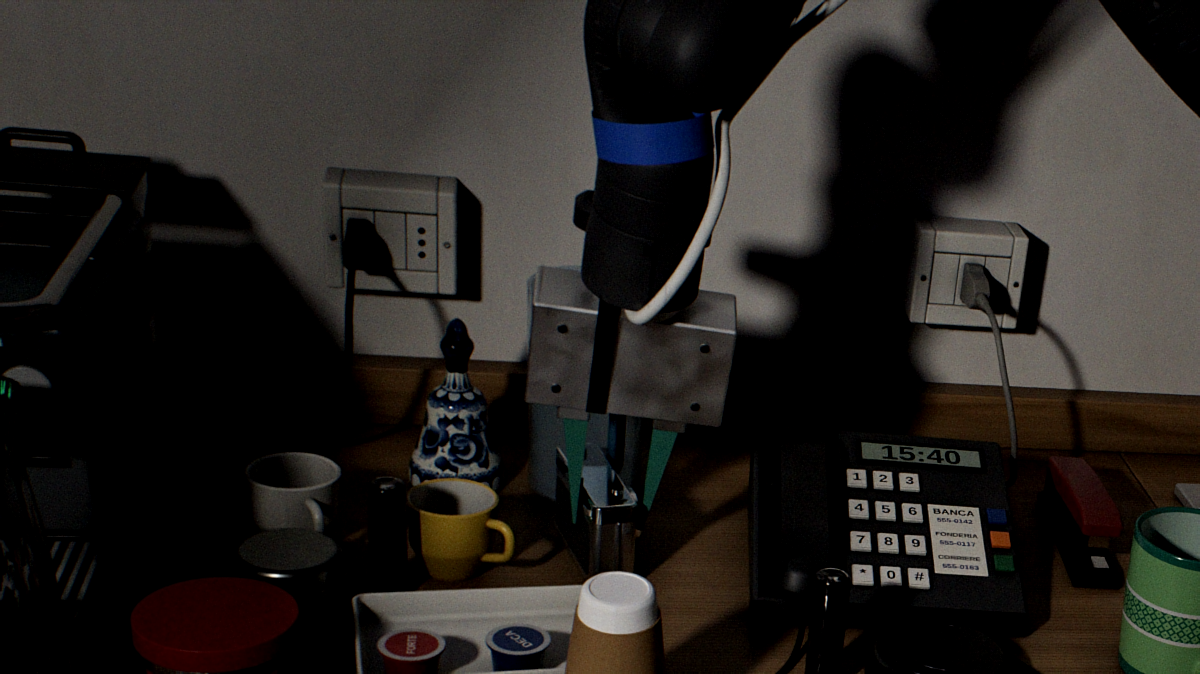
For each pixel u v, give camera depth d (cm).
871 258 151.0
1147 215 156.3
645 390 117.0
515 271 143.1
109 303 107.2
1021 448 160.6
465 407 132.0
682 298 112.6
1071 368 161.5
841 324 153.1
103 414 110.4
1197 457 166.0
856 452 138.8
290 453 123.8
